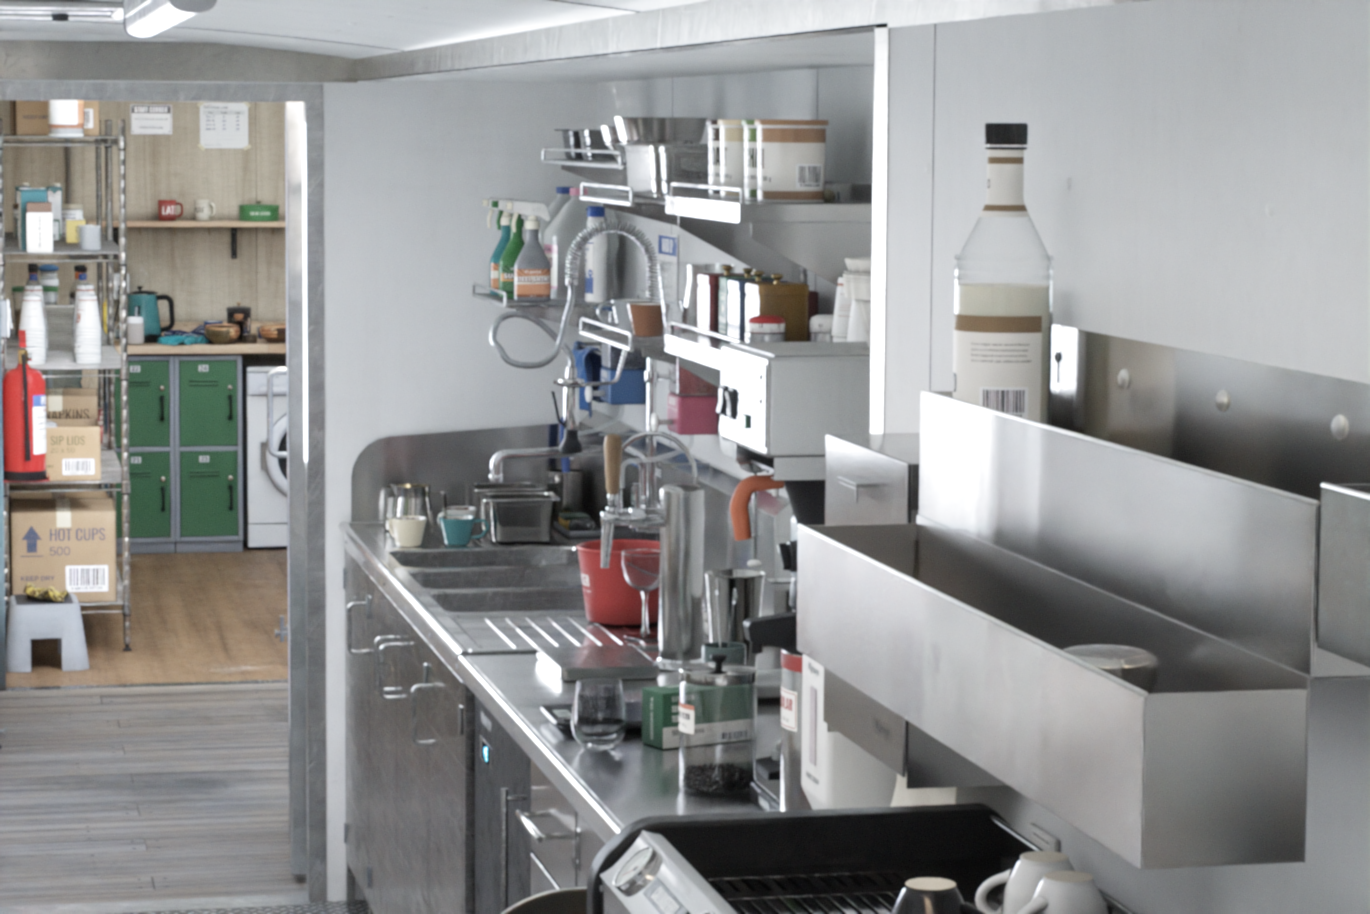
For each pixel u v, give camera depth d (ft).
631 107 24.093
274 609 40.956
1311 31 7.182
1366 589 6.099
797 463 13.206
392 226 25.170
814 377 13.110
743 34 12.437
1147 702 6.294
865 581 8.250
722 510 20.752
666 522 18.517
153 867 26.711
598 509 24.905
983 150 9.527
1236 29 7.607
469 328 25.376
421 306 25.279
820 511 13.436
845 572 8.439
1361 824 6.984
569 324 23.970
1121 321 8.401
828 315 17.493
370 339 25.220
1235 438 7.638
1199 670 6.924
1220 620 6.819
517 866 17.574
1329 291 7.107
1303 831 6.391
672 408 21.294
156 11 13.850
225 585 43.056
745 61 16.835
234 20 19.892
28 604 36.309
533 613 20.709
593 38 15.438
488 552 23.863
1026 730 6.996
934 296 10.036
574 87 25.365
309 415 25.167
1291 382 7.308
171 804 29.188
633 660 18.441
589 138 23.068
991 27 9.435
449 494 25.419
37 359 37.718
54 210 42.856
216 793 29.687
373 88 25.034
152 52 24.645
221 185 47.583
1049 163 8.944
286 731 32.732
